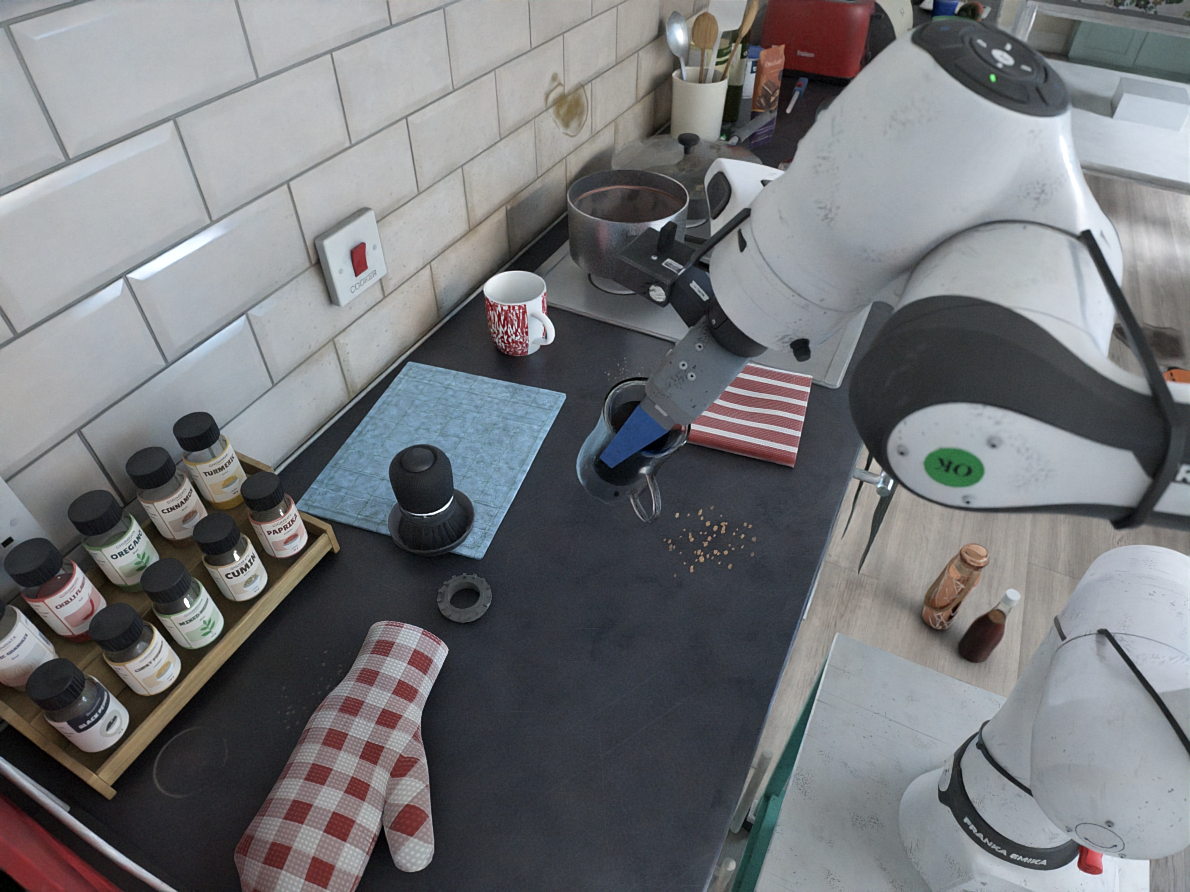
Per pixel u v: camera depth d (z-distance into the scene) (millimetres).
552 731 634
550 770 610
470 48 925
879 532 1955
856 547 1918
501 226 1136
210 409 737
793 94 1757
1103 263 301
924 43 294
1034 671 596
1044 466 279
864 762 809
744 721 641
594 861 559
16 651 536
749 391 951
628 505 822
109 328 609
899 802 777
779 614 720
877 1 1877
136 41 550
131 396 653
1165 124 3495
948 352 280
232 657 683
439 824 578
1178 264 2999
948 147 294
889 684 877
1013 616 1764
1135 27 2809
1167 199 3452
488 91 990
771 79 1449
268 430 823
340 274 821
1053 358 267
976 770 634
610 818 582
